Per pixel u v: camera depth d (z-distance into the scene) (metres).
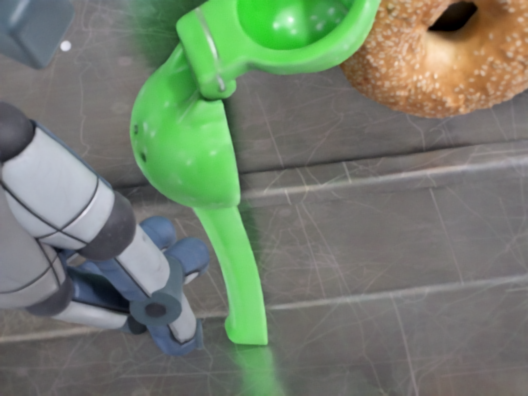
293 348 0.710
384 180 0.648
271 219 0.681
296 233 0.689
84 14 0.586
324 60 0.531
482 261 0.713
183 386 0.702
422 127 0.645
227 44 0.545
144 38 0.597
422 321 0.713
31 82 0.610
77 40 0.596
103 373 0.711
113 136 0.636
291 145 0.647
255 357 0.709
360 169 0.651
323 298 0.724
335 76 0.620
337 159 0.656
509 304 0.714
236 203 0.585
